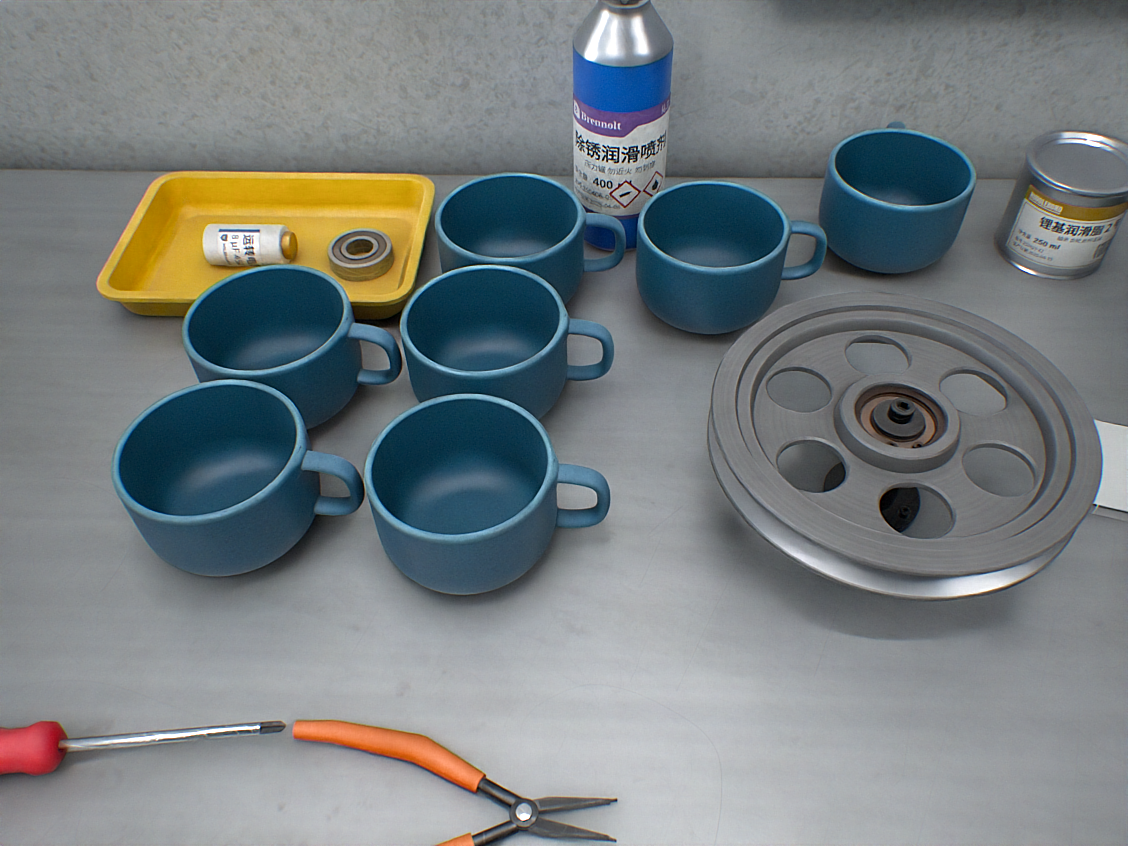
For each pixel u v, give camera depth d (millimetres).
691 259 702
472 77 746
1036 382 532
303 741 476
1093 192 642
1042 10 691
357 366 603
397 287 701
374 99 763
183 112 779
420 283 707
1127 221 742
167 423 544
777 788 457
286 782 463
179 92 766
